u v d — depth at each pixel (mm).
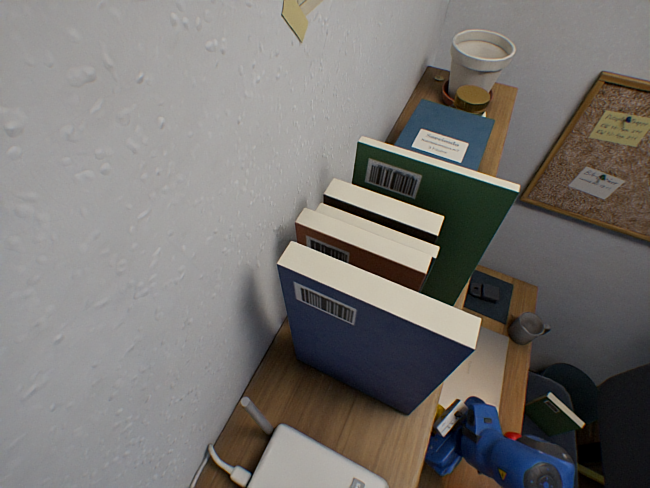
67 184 133
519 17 774
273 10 213
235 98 208
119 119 143
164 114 164
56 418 167
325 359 376
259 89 228
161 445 272
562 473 629
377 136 602
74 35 118
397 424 390
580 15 728
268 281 362
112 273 168
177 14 152
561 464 646
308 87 293
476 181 316
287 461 342
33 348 143
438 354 246
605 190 961
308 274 249
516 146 992
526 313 1172
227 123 210
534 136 950
